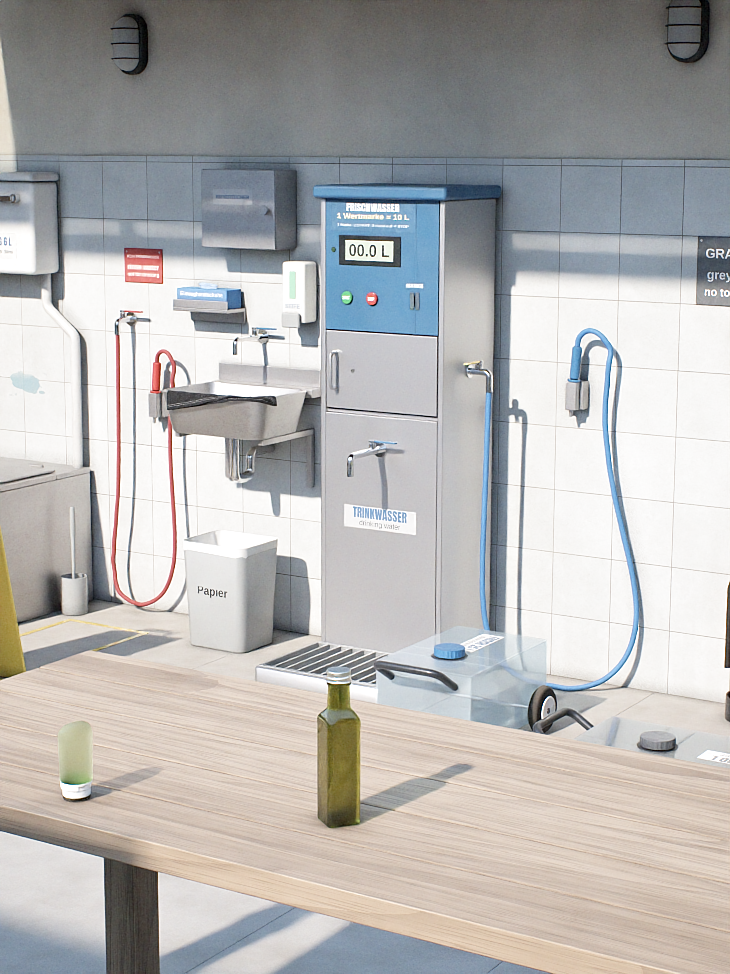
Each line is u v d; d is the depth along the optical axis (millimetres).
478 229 5746
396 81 6003
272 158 6290
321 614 6023
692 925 2222
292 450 6426
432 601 5791
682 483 5679
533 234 5818
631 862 2423
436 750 2862
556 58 5697
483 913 2256
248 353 6463
